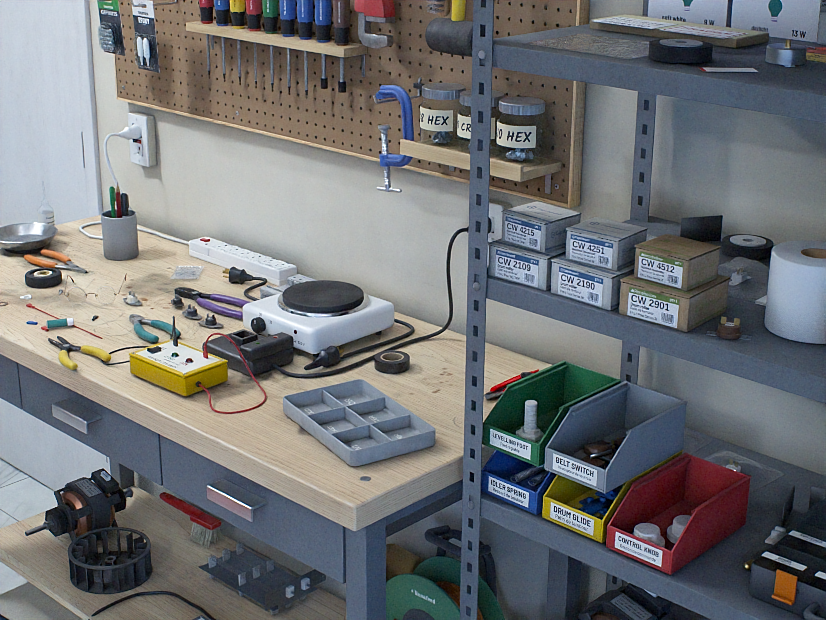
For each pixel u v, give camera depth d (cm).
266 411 219.4
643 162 210.8
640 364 227.6
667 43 163.6
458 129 228.2
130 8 298.8
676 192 214.2
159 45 294.6
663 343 168.5
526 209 186.1
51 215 307.9
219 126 291.1
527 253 181.9
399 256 262.0
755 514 194.1
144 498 339.0
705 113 207.0
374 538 198.7
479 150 183.9
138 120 307.0
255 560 305.0
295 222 281.2
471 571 206.5
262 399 223.9
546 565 254.6
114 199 291.4
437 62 239.3
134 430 234.1
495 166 221.4
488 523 262.8
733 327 165.0
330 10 251.1
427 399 224.4
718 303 172.2
